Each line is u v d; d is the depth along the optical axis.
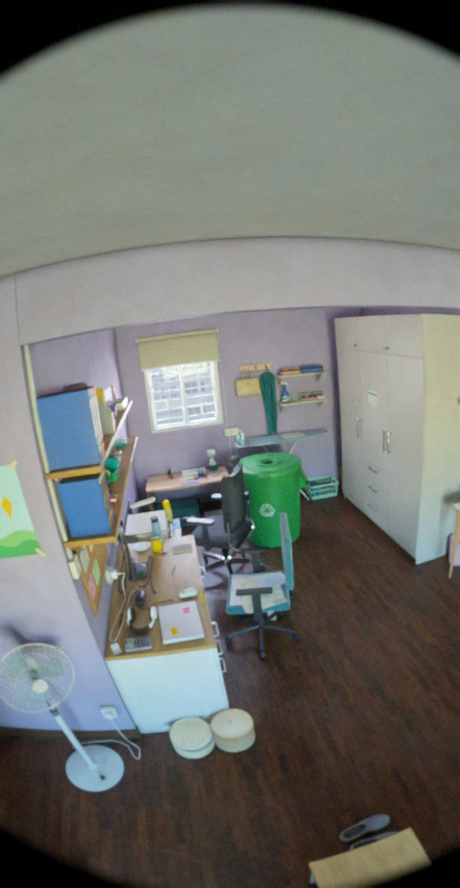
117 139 0.512
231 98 0.429
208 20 0.227
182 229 1.230
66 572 1.677
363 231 1.397
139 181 0.737
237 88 0.399
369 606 3.180
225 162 0.698
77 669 1.829
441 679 2.229
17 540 1.592
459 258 1.645
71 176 0.620
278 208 1.081
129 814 1.448
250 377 5.128
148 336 4.770
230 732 1.940
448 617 2.832
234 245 1.461
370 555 3.948
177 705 2.054
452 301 1.696
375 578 3.556
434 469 3.402
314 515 4.980
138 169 0.668
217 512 5.284
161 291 1.459
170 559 2.849
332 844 1.214
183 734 1.950
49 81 0.281
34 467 1.532
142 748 1.958
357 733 1.961
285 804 1.527
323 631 2.968
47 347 1.793
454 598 3.042
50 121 0.386
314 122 0.520
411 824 1.221
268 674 2.585
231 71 0.350
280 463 4.294
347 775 1.664
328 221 1.252
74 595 1.714
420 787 1.452
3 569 1.612
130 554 2.410
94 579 2.053
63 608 1.721
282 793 1.606
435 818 1.208
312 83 0.385
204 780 1.727
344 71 0.343
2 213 0.691
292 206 1.065
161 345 4.816
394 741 1.834
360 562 3.853
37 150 0.465
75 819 1.344
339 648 2.752
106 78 0.317
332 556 4.032
